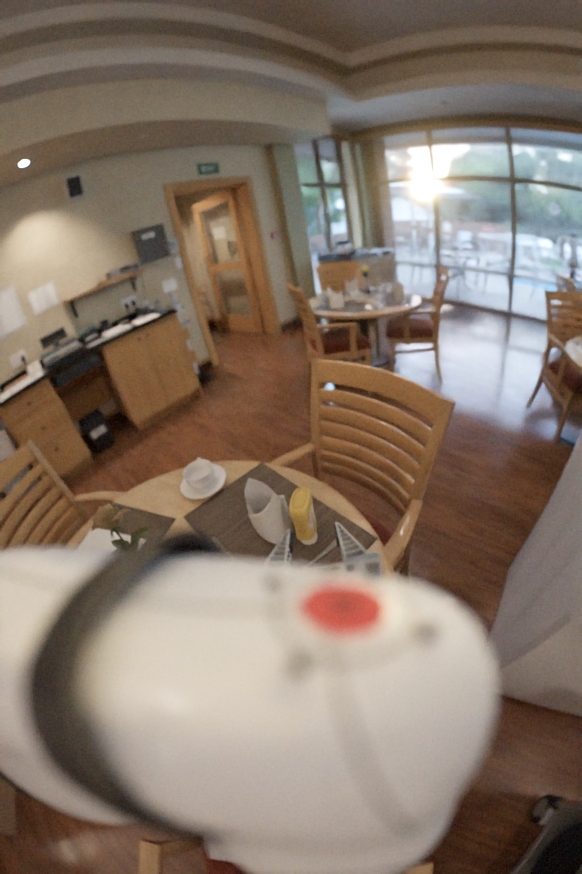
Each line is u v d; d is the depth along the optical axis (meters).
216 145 2.487
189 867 0.372
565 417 1.636
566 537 0.631
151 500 0.936
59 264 2.021
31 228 1.679
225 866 0.257
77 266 2.153
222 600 0.059
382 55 1.765
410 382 0.791
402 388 0.817
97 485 2.214
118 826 0.476
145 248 2.479
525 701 0.745
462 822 0.443
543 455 1.714
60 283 2.102
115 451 2.561
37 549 0.075
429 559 1.367
